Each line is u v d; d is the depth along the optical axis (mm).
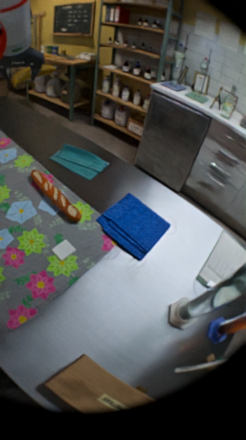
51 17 2352
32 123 962
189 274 464
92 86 2590
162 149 1735
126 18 1577
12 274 451
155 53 1691
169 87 1454
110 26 1765
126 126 2399
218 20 1002
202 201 1756
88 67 2434
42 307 401
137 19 1608
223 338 306
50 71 531
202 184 1613
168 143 1655
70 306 409
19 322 368
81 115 2877
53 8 2182
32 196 634
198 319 368
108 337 357
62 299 420
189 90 1564
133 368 296
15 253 493
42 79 2865
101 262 494
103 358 318
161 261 496
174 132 1555
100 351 331
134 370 291
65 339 350
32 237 532
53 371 289
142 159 1970
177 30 1396
